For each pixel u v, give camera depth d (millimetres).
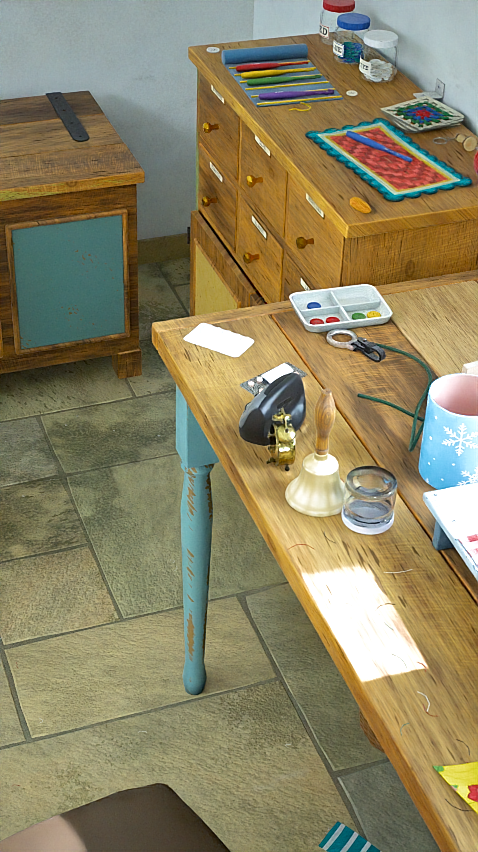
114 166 2953
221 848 1639
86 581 2672
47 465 2968
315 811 2241
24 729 2366
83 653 2515
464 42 2436
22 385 3214
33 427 3080
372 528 1637
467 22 2413
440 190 2231
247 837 2195
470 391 1730
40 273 3003
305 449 1780
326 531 1647
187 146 3557
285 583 2688
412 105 2479
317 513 1667
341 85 2582
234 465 1750
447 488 1602
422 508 1689
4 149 3008
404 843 2195
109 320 3136
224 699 2434
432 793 1332
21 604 2615
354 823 2224
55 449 3015
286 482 1722
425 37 2572
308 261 2344
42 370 3268
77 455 3000
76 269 3028
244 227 2635
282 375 1810
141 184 3574
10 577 2675
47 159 2971
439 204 2190
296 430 1809
